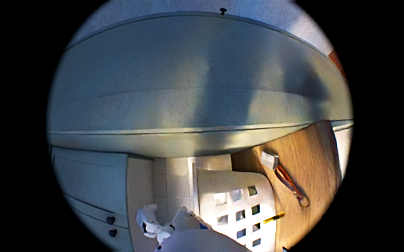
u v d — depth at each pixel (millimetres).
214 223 212
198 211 212
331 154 117
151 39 248
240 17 370
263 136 234
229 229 208
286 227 180
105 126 137
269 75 213
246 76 203
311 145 168
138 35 262
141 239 305
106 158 355
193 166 312
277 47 287
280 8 295
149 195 519
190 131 160
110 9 260
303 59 290
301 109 174
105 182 323
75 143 230
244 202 249
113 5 249
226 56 225
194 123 148
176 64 204
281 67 235
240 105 164
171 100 160
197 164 679
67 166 311
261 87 195
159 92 165
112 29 309
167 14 334
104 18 288
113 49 233
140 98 159
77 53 248
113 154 365
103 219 252
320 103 191
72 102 159
